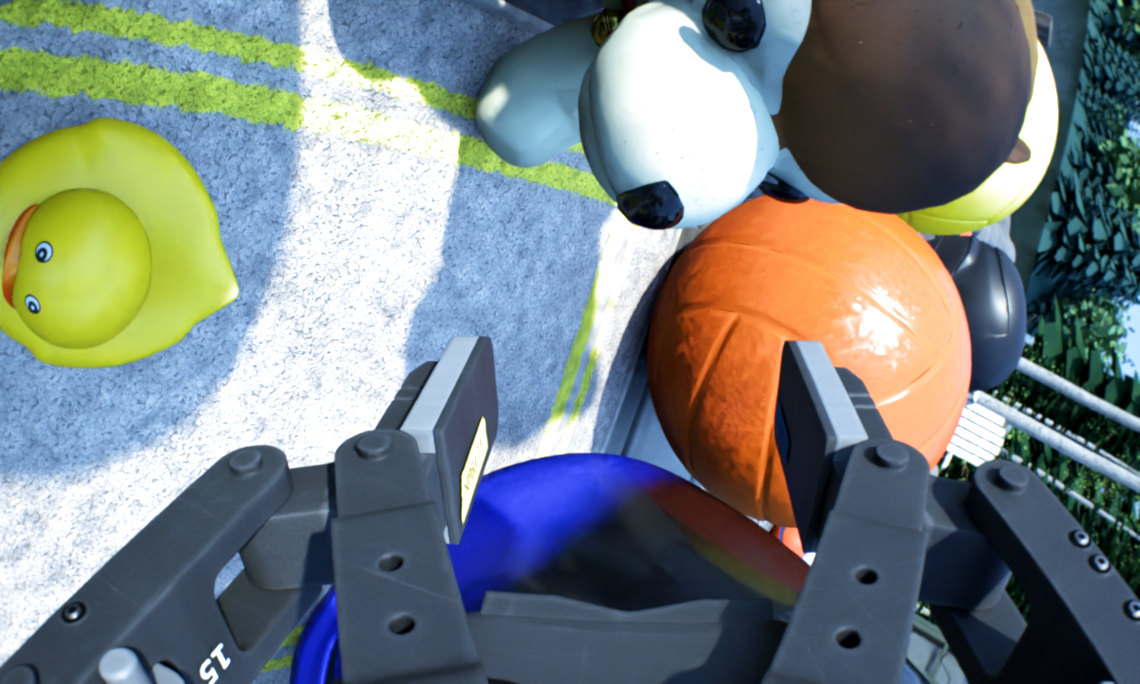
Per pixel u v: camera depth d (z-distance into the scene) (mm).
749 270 340
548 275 359
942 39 110
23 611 216
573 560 247
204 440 255
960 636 78
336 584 66
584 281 383
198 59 192
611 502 271
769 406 327
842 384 106
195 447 253
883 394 306
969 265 893
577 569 244
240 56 202
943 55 112
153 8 173
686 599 230
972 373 899
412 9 239
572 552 250
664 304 394
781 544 275
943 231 413
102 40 166
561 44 246
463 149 286
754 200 389
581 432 446
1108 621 51
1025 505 71
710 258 365
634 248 403
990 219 387
